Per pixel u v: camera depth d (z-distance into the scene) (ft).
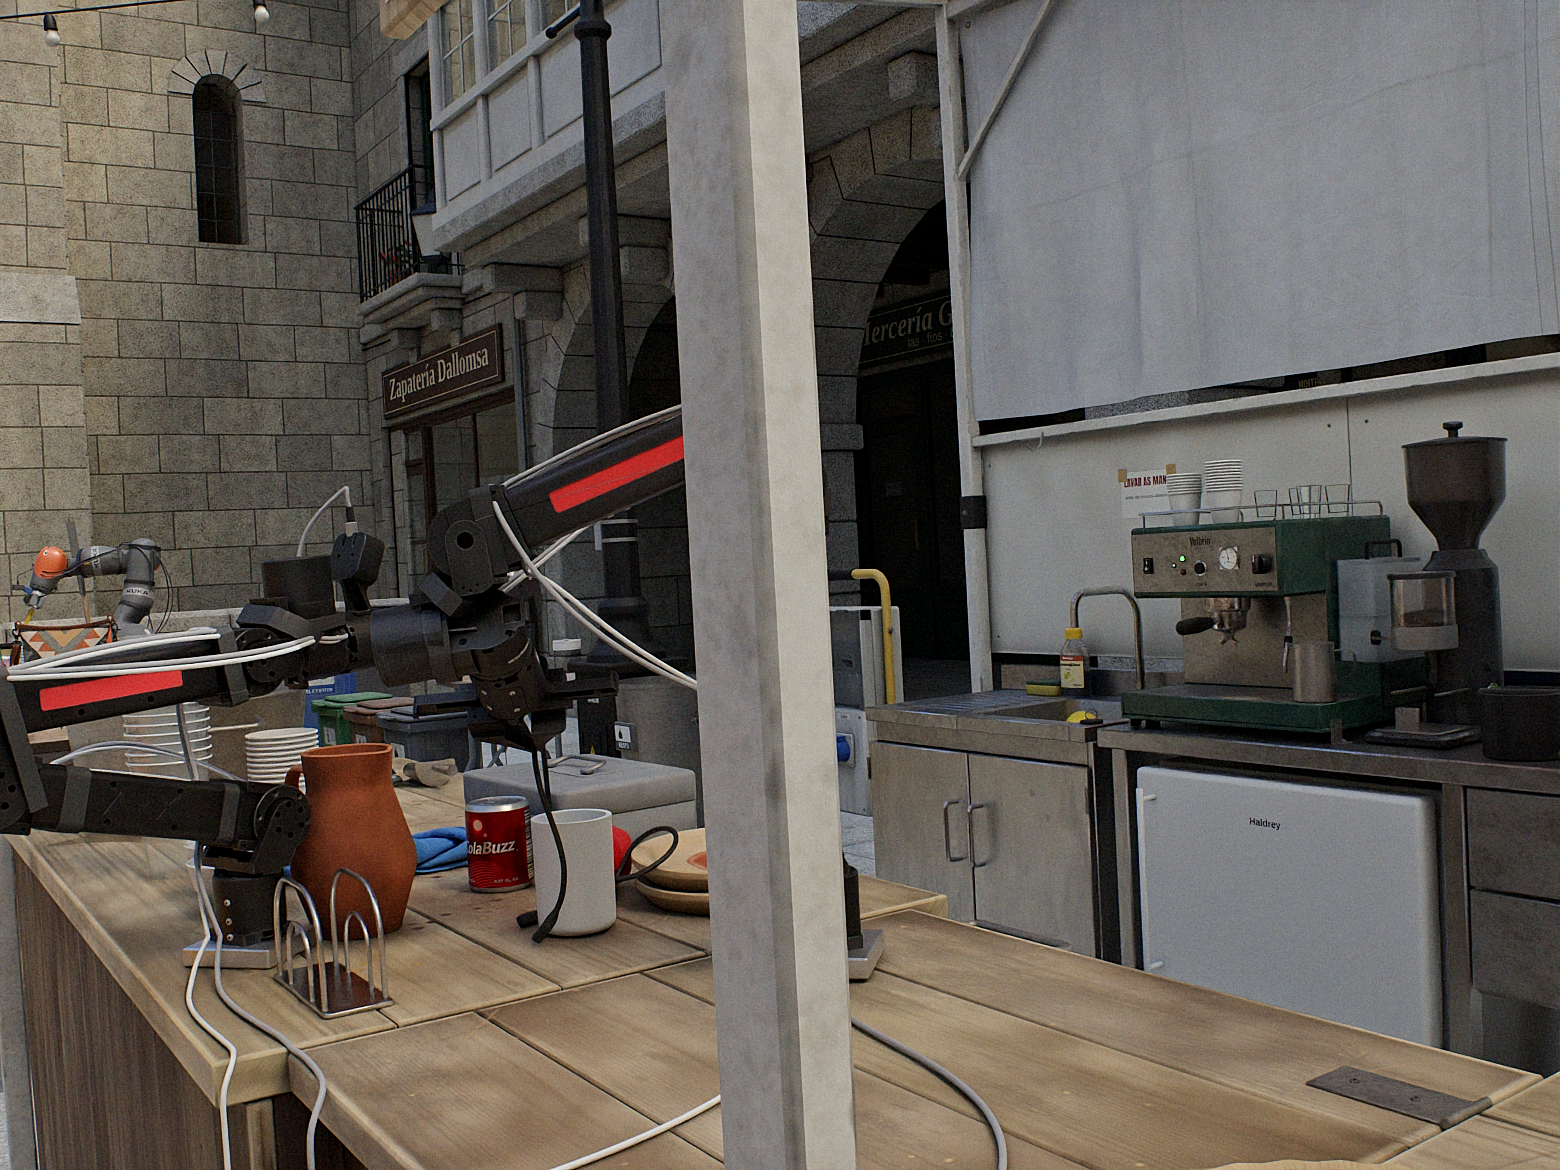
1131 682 10.170
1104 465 10.350
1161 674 9.938
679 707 13.692
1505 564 7.904
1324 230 8.679
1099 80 10.141
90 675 3.472
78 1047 5.667
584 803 5.066
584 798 5.066
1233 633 8.299
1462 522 7.369
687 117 1.277
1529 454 7.756
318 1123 3.333
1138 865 8.557
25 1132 7.458
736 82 1.219
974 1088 2.842
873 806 10.513
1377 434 8.521
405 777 7.649
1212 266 9.449
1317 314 8.742
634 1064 3.086
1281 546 7.768
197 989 3.796
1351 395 8.531
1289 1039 3.005
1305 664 7.536
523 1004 3.556
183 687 3.886
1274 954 7.637
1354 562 8.016
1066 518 10.692
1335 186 8.596
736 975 1.287
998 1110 2.723
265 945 4.009
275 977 3.854
